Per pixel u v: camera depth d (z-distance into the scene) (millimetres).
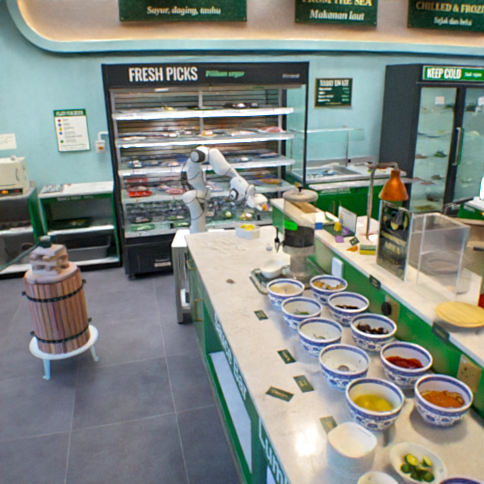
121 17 4227
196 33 4480
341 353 1600
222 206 5076
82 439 2389
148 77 3774
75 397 2726
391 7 4906
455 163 4933
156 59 4467
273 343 1786
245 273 2449
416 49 5091
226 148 4802
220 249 2811
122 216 4498
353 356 1586
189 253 2991
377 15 4896
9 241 4650
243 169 4930
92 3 4139
